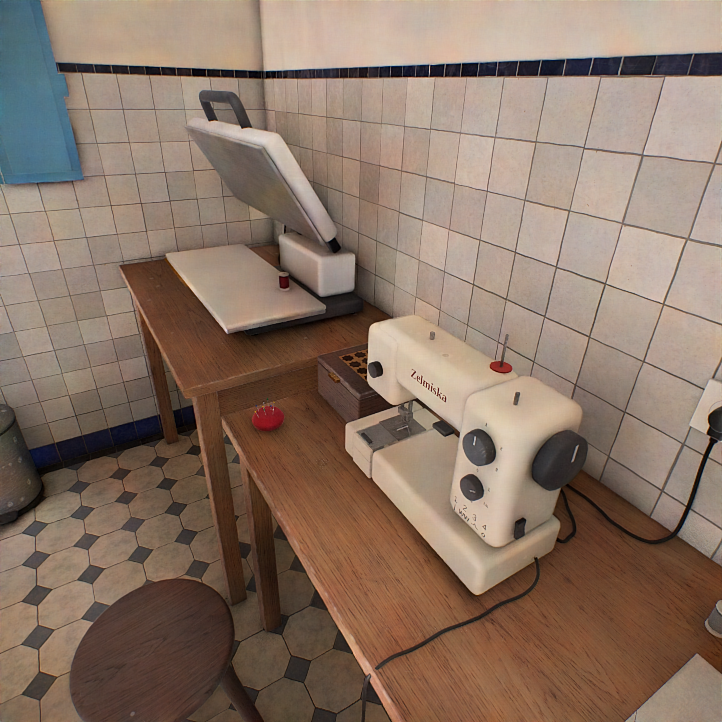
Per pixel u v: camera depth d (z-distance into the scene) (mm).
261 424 1007
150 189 1736
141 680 863
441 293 1183
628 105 711
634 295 771
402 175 1205
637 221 739
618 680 602
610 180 760
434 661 618
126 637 929
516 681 599
